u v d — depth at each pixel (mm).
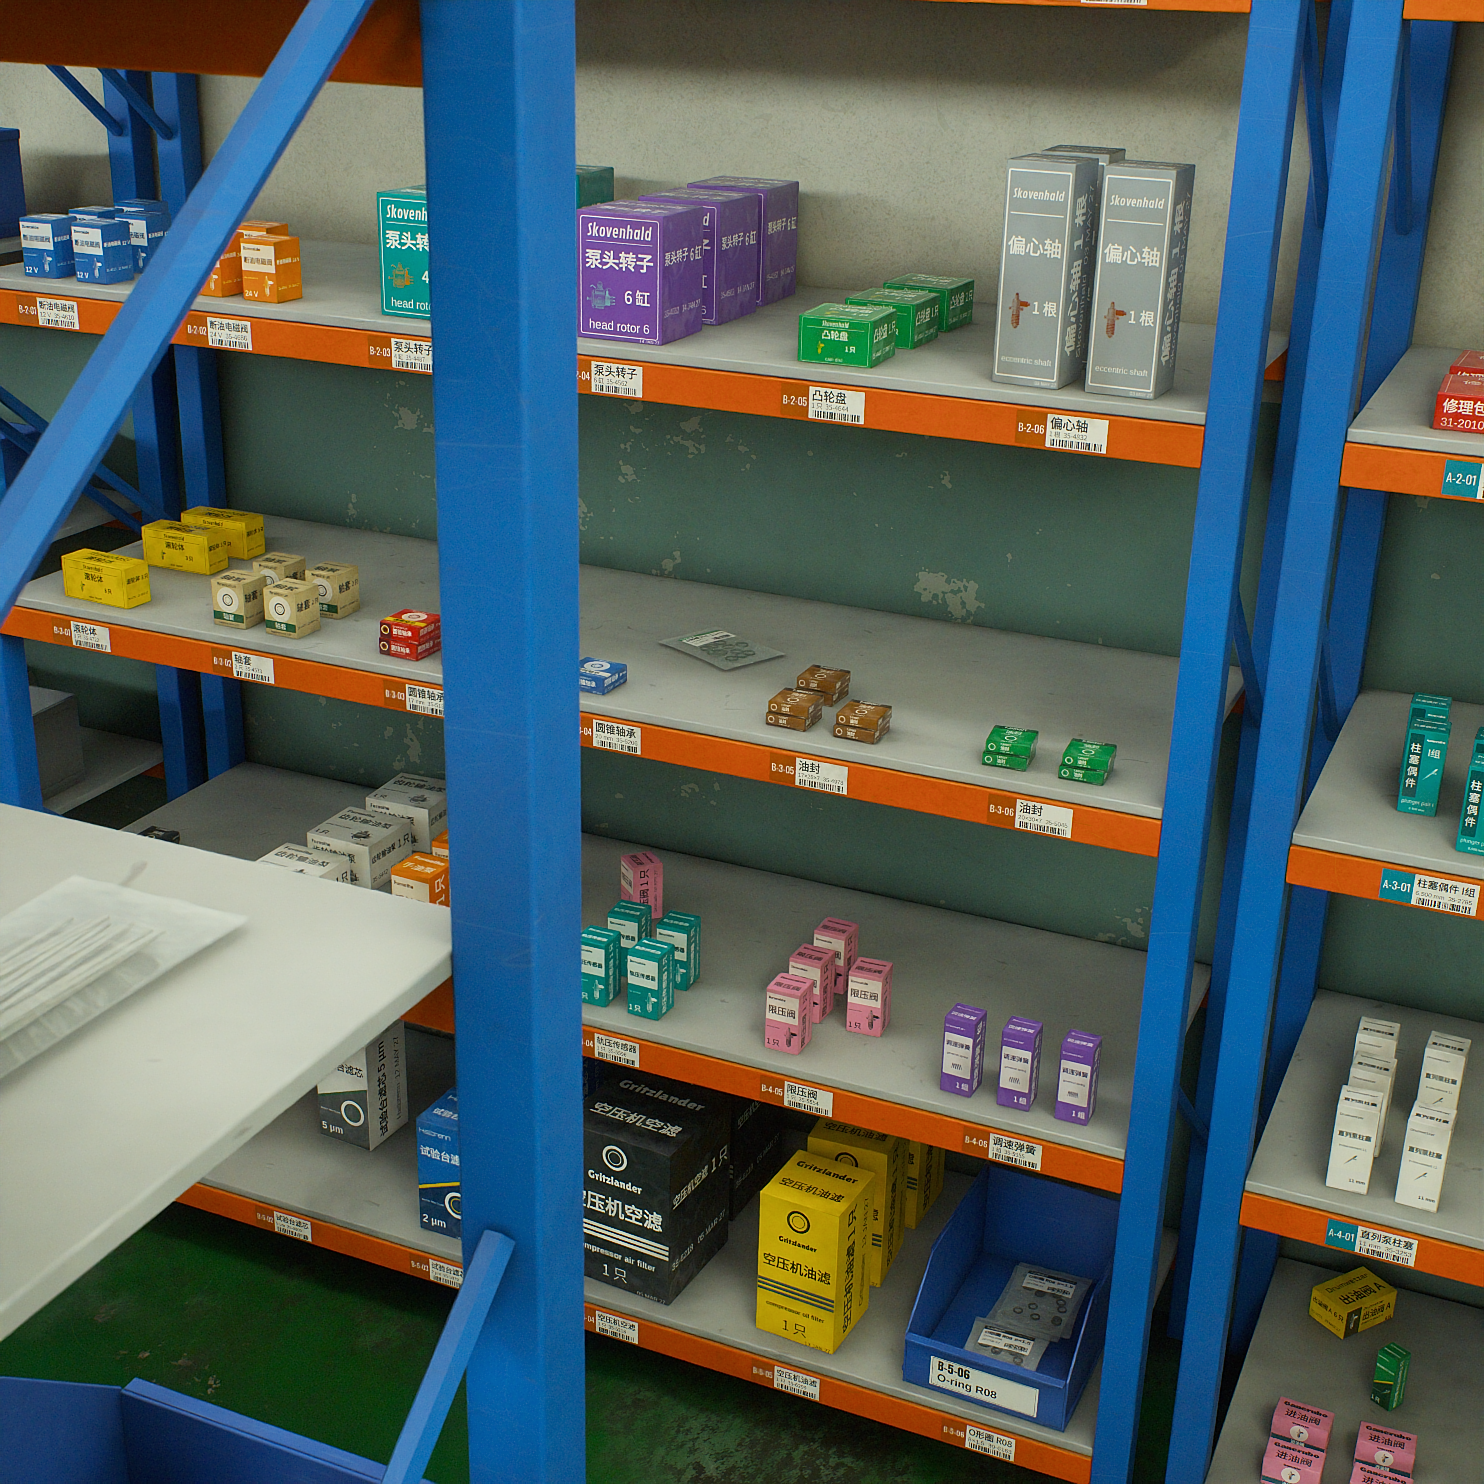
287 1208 2596
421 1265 2525
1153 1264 2100
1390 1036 2102
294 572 2410
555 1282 868
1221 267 2179
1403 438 1720
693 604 2468
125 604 2397
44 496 524
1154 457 1809
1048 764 2018
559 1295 874
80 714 3085
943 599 2441
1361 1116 1973
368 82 719
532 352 713
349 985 788
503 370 715
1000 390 1851
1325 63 2024
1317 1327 2408
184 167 2621
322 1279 2672
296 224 2636
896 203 2302
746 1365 2363
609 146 2421
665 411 2509
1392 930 2350
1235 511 1795
